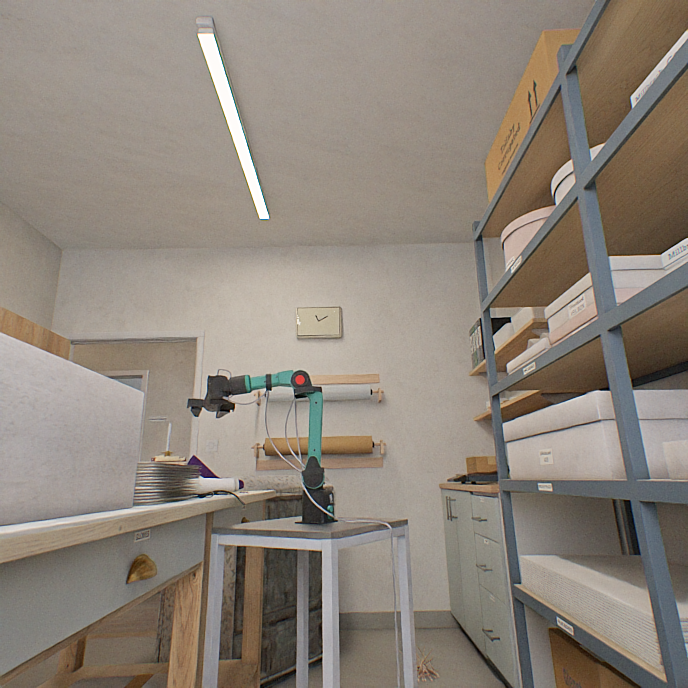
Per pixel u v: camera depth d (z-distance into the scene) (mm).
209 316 3830
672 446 1002
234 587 2301
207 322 3817
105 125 2632
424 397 3654
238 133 2611
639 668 1135
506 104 2542
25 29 2098
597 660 1558
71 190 3197
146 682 1854
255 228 3700
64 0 1977
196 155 2872
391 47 2194
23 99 2461
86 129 2661
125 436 902
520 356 2011
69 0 1976
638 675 1140
